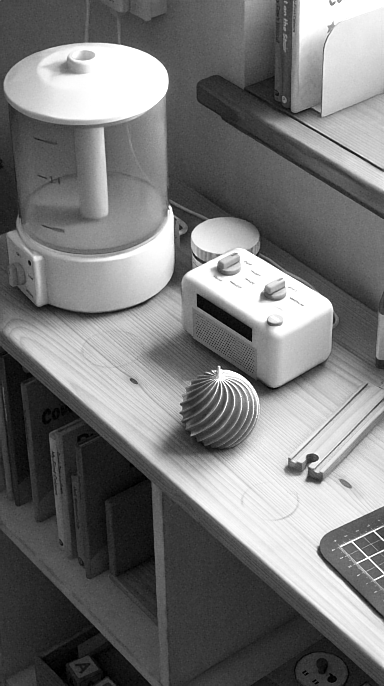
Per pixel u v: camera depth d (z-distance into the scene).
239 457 1.571
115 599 1.916
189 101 1.957
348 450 1.567
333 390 1.653
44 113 1.626
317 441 1.570
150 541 1.935
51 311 1.774
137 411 1.631
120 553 1.911
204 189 2.007
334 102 1.787
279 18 1.754
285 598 1.444
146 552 1.941
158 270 1.769
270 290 1.635
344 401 1.619
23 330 1.746
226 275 1.679
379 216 1.713
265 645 1.853
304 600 1.419
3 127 2.406
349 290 1.834
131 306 1.772
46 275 1.749
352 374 1.673
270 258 1.850
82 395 1.654
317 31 1.750
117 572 1.925
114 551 1.903
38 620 2.248
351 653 1.384
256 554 1.464
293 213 1.867
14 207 2.482
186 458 1.571
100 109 1.624
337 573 1.442
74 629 2.308
